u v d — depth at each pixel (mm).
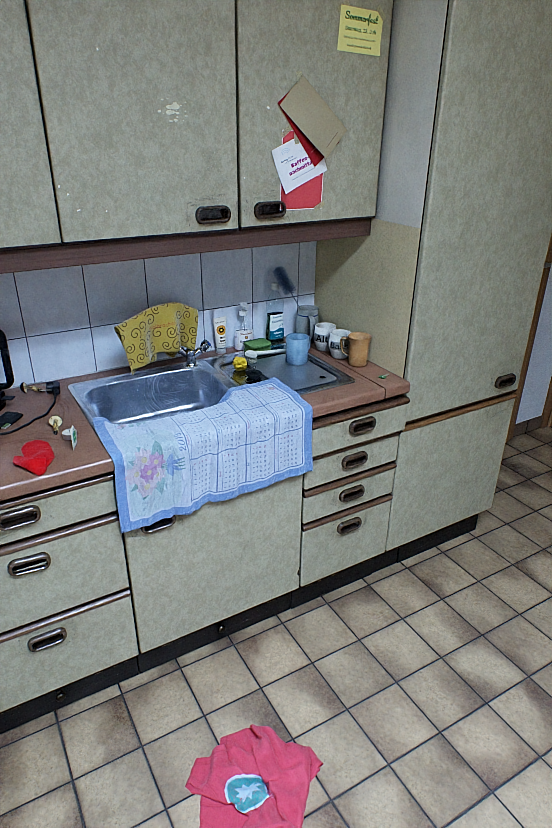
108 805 1581
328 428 1812
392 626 2147
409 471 2144
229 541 1829
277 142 1623
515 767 1681
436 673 1966
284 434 1734
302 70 1576
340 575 2286
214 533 1784
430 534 2488
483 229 1837
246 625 2124
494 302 2003
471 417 2202
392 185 1799
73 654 1697
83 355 1941
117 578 1666
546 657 2027
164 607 1803
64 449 1521
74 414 1702
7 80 1261
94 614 1677
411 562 2459
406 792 1616
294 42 1536
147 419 1992
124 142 1427
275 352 2085
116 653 1780
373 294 1995
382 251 1906
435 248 1768
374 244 1933
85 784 1631
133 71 1375
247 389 1853
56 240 1439
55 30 1268
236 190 1619
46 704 1799
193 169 1537
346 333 2126
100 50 1324
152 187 1503
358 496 2037
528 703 1866
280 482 1837
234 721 1805
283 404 1762
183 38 1400
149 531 1640
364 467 2009
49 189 1386
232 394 1819
